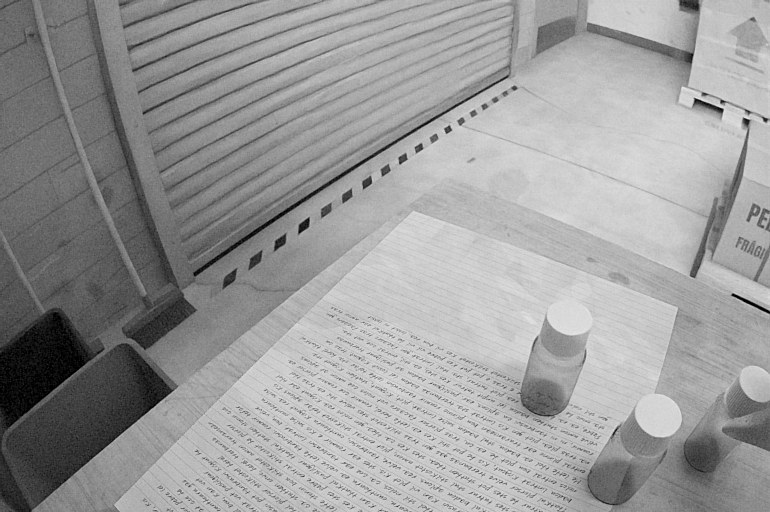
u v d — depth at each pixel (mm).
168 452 341
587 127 2658
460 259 503
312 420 368
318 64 1891
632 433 260
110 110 1319
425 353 416
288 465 339
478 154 2417
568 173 2283
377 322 443
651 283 469
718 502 289
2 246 1160
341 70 2008
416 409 375
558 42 3846
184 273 1732
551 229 537
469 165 2339
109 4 1091
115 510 298
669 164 2368
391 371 403
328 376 400
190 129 1551
